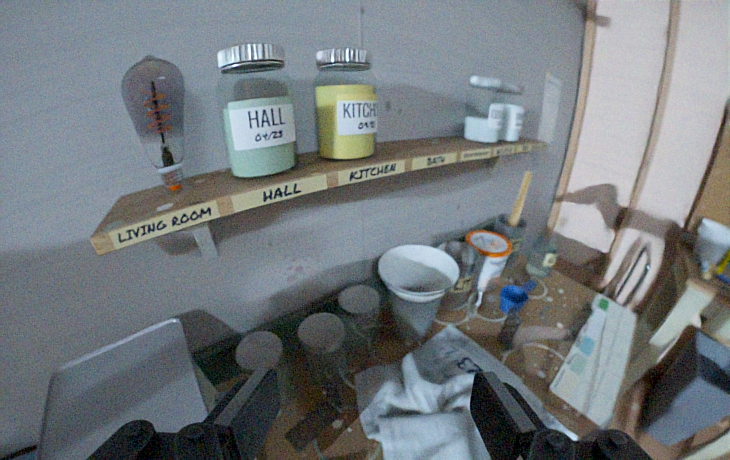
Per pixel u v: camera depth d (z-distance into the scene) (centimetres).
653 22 59.2
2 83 9.9
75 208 20.1
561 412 34.1
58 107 15.1
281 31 26.9
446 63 45.2
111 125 19.9
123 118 20.5
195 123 26.1
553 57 72.8
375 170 29.7
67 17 11.8
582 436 29.0
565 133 108.4
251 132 21.8
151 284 29.5
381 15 33.3
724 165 51.8
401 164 31.8
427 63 42.6
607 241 115.7
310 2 26.9
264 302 43.0
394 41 36.8
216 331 39.0
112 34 15.8
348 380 43.8
